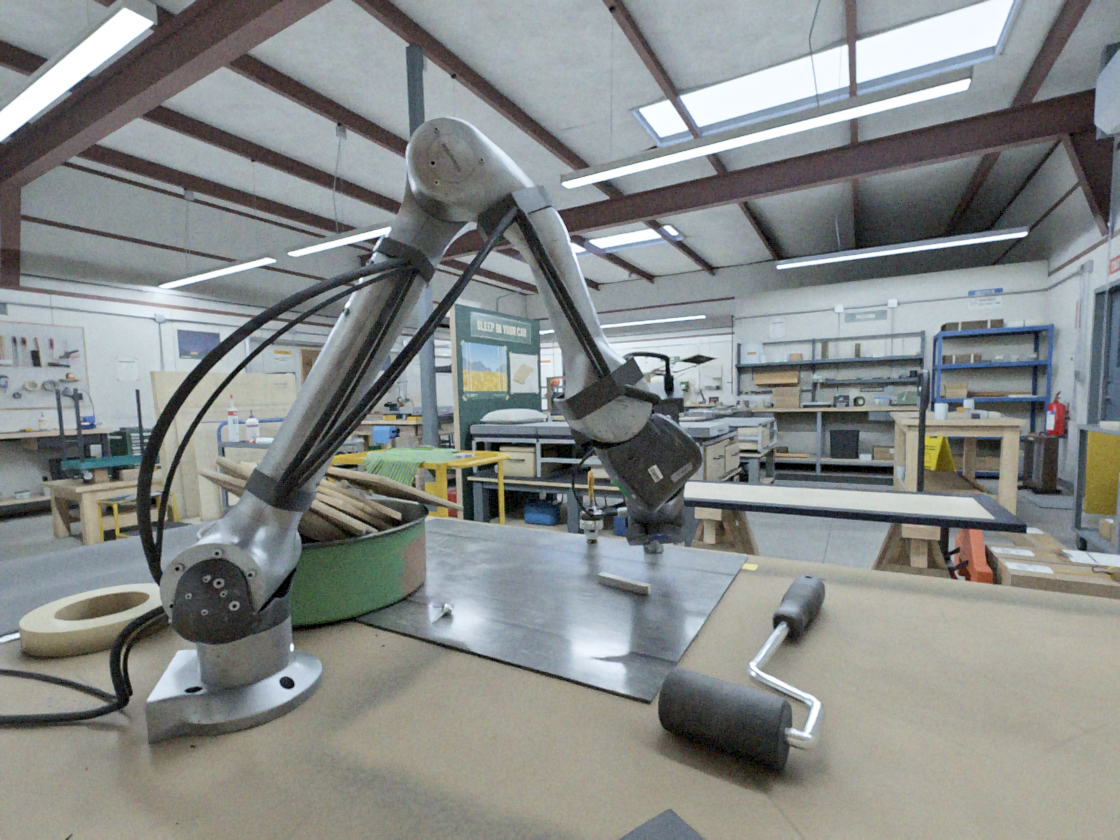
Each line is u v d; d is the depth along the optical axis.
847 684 0.414
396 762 0.337
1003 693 0.396
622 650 0.472
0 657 0.494
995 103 5.338
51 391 6.037
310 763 0.338
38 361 5.898
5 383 5.711
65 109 4.700
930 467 6.213
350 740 0.360
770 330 8.078
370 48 4.251
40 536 4.743
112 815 0.299
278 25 3.261
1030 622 0.514
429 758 0.340
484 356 4.432
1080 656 0.448
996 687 0.405
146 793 0.315
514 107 5.170
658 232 8.719
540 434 3.901
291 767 0.335
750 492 1.958
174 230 7.110
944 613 0.540
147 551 0.334
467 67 4.552
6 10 3.753
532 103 5.120
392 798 0.307
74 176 6.201
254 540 0.382
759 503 1.746
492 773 0.325
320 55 4.307
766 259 11.343
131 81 4.114
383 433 6.264
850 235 9.801
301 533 0.678
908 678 0.420
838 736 0.352
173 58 3.799
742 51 4.387
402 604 0.591
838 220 8.862
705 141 3.372
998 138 5.191
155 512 4.757
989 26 4.317
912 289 7.152
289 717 0.388
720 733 0.325
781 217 8.608
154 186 6.878
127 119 4.282
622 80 4.762
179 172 6.453
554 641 0.493
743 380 8.334
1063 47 4.197
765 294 8.071
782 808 0.292
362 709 0.396
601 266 11.578
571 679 0.427
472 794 0.308
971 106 5.355
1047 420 5.817
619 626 0.521
